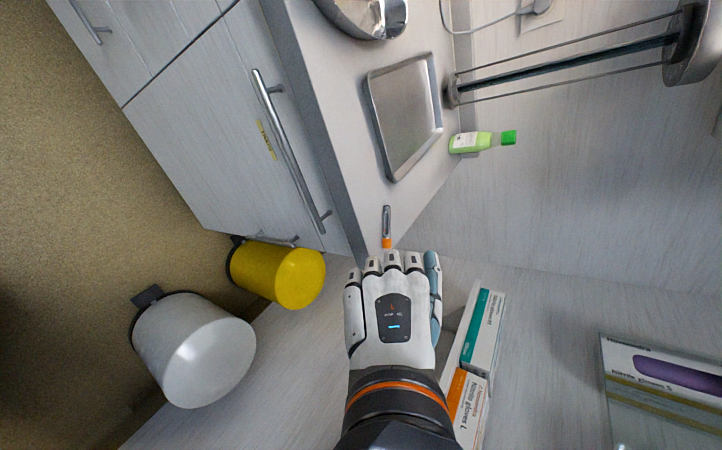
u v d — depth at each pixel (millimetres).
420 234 1130
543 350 681
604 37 538
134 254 845
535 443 530
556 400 582
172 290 940
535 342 705
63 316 728
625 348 570
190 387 662
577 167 687
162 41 445
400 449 105
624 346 574
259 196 565
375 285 213
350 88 352
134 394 873
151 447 741
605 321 703
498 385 639
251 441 682
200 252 1008
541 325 741
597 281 815
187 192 805
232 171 569
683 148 564
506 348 712
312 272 983
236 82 401
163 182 894
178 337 682
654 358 540
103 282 790
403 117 479
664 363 546
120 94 667
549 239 834
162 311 812
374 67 394
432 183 629
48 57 672
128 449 755
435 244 1114
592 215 730
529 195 793
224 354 726
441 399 136
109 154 779
